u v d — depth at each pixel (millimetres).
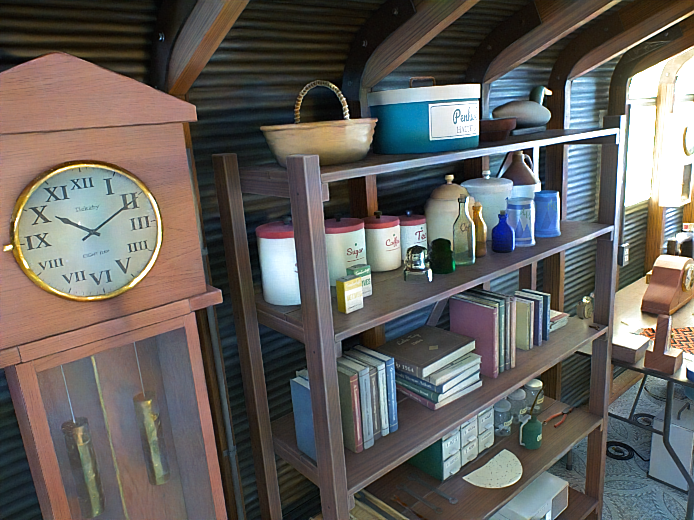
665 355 2106
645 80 3095
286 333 1331
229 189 1322
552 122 2474
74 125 919
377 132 1465
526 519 2048
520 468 1910
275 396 1735
